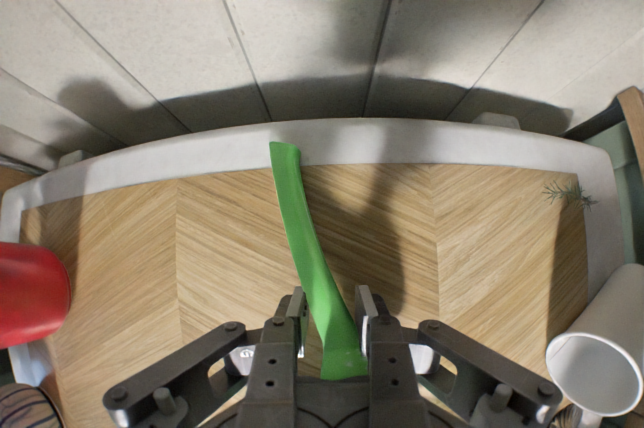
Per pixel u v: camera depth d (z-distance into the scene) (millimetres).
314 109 282
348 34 166
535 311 156
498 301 156
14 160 209
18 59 76
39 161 247
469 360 67
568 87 189
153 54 151
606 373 117
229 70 197
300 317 102
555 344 142
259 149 163
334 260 157
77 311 149
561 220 162
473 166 164
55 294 125
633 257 187
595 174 168
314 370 151
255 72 207
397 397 51
